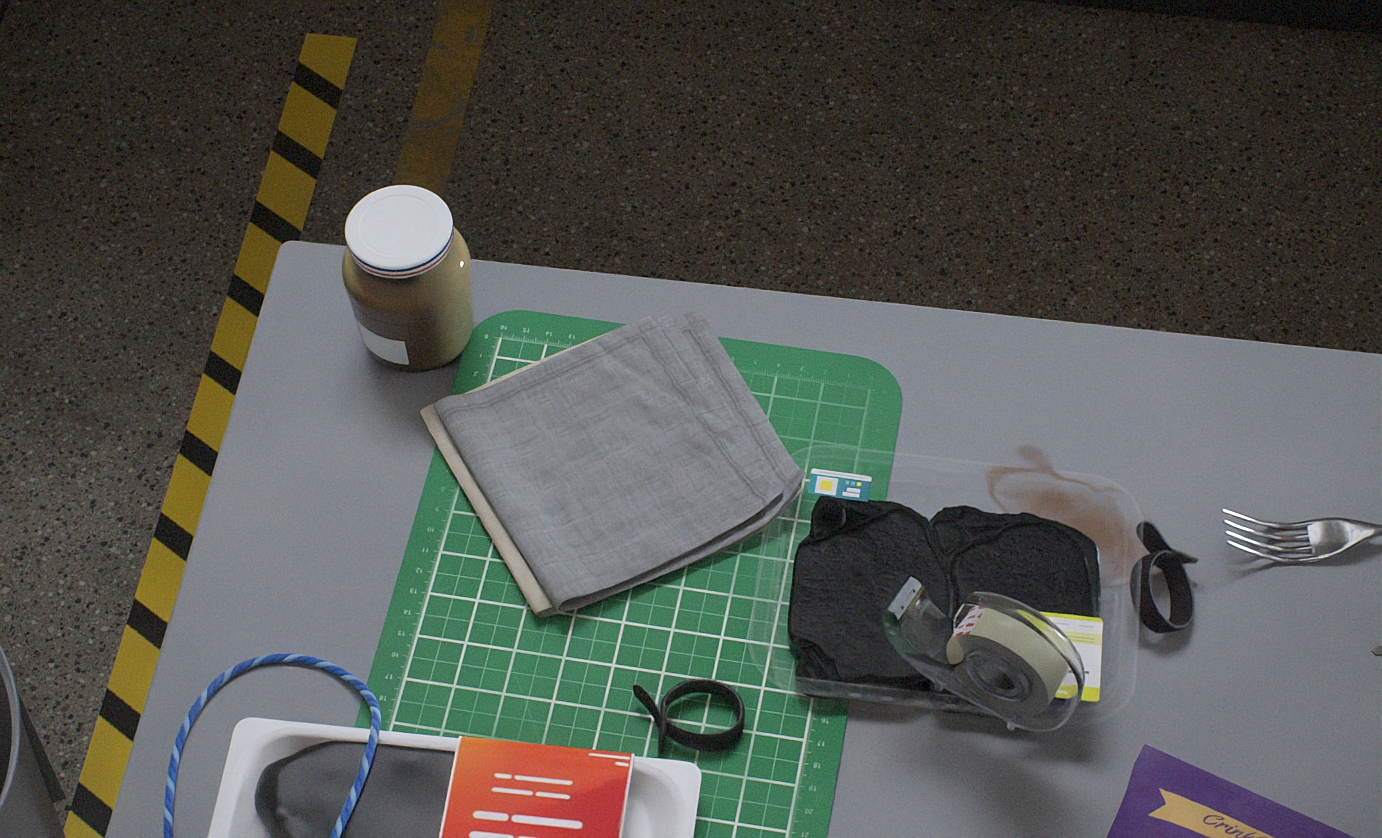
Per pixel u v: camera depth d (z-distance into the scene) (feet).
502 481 4.662
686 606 4.581
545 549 4.578
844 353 4.882
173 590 7.467
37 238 8.178
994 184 8.241
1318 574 4.608
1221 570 4.615
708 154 8.324
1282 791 4.380
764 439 4.752
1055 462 4.743
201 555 4.662
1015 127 8.367
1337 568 4.614
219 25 8.654
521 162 8.317
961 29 8.598
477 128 8.396
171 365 7.905
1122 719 4.457
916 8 8.651
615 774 4.317
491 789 4.305
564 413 4.772
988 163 8.288
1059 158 8.294
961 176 8.260
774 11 8.653
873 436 4.769
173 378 7.879
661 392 4.794
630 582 4.580
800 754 4.421
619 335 4.867
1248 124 8.360
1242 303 7.974
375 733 4.357
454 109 8.438
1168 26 8.592
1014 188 8.231
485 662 4.526
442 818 4.287
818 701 4.475
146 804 4.397
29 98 8.492
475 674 4.513
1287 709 4.463
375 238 4.645
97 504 7.638
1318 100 8.410
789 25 8.618
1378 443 4.756
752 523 4.633
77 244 8.163
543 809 4.284
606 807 4.284
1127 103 8.414
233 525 4.695
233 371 7.881
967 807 4.372
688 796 4.307
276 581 4.630
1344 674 4.499
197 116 8.441
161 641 7.377
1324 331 7.913
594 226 8.172
